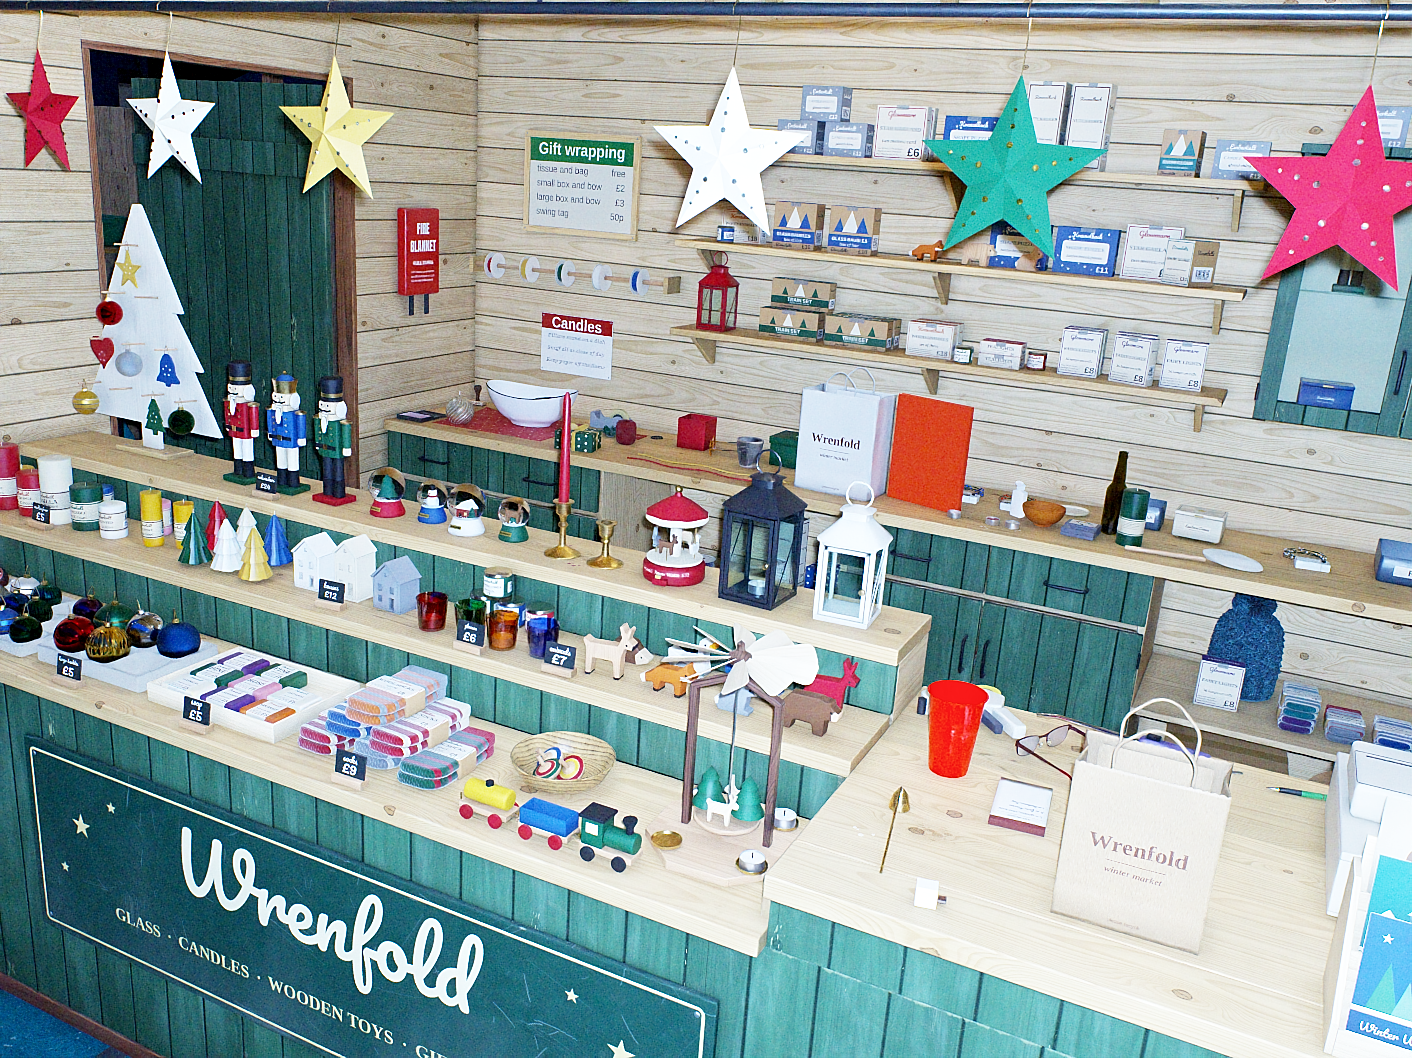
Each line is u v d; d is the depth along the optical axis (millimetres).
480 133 4292
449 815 1868
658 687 2072
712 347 4040
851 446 3480
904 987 1565
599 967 1780
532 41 4115
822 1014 1633
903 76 3586
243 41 3319
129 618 2387
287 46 3460
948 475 3407
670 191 4012
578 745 2061
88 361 3073
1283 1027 1360
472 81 4221
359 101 3753
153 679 2229
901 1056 1591
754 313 3976
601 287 4101
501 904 1858
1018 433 3675
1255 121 3202
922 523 3337
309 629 2346
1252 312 3310
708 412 4137
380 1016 2029
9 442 2826
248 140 3899
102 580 2599
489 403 4518
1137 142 3342
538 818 1802
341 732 2001
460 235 4319
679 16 3858
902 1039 1585
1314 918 1575
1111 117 3280
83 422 3092
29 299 2899
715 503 4207
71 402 3051
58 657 2223
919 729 2046
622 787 1988
